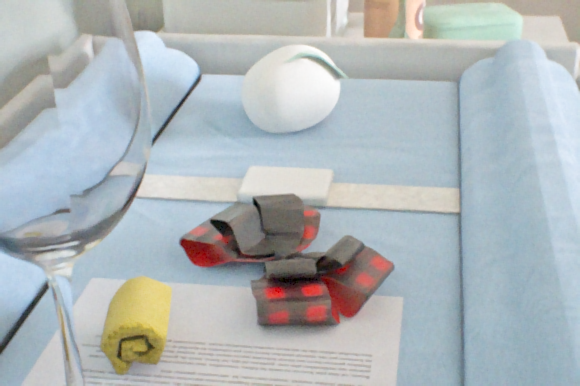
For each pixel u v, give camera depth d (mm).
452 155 689
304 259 497
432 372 455
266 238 550
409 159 683
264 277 515
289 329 490
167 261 558
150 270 549
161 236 586
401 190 631
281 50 724
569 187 532
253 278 538
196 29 953
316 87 705
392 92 815
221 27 948
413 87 827
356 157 689
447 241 572
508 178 580
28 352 478
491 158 624
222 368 461
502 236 526
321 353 470
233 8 938
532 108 644
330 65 712
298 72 700
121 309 456
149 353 450
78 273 548
